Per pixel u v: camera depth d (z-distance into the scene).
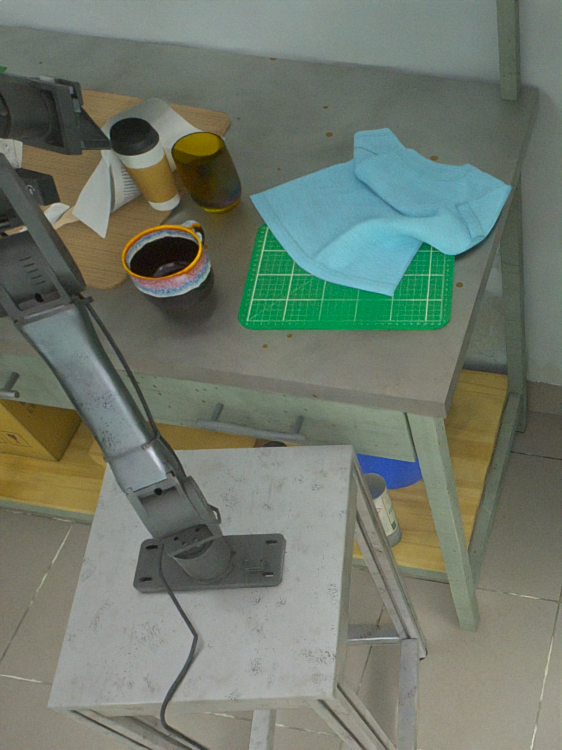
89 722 0.936
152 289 0.966
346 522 0.987
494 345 1.833
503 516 1.887
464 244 1.069
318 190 1.129
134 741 1.036
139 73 1.255
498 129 1.202
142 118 1.070
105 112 1.203
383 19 1.211
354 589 1.795
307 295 1.038
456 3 1.171
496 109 1.224
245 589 0.942
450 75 1.271
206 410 1.122
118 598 0.935
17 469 1.719
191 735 1.639
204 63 1.269
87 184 1.067
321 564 0.958
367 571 1.816
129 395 0.794
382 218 1.040
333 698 0.896
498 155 1.174
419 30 1.216
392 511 1.544
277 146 1.178
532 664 1.718
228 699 0.881
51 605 1.769
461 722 1.658
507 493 1.917
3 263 0.689
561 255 1.561
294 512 0.991
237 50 1.297
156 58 1.274
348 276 1.048
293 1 1.210
